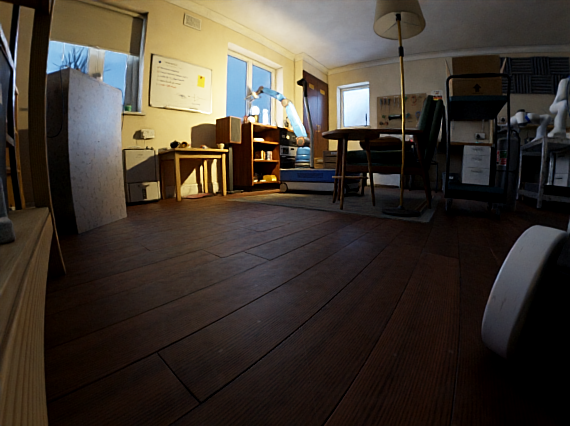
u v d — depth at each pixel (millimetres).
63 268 487
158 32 1936
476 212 1487
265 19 2609
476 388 216
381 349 316
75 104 823
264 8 2365
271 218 1288
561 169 1868
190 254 717
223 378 262
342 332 362
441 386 232
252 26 2760
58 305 355
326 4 2294
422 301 439
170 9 1958
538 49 2208
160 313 391
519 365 231
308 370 283
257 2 2236
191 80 2387
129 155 1779
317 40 3200
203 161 2638
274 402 231
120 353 274
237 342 335
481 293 439
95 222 1033
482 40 2492
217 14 2386
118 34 1687
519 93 2553
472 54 2836
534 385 193
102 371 233
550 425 140
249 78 3317
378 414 208
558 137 1428
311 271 609
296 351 320
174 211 1529
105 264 589
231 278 561
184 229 1036
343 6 2314
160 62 2031
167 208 1666
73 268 536
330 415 214
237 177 2974
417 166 1662
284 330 370
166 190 2371
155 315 383
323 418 209
